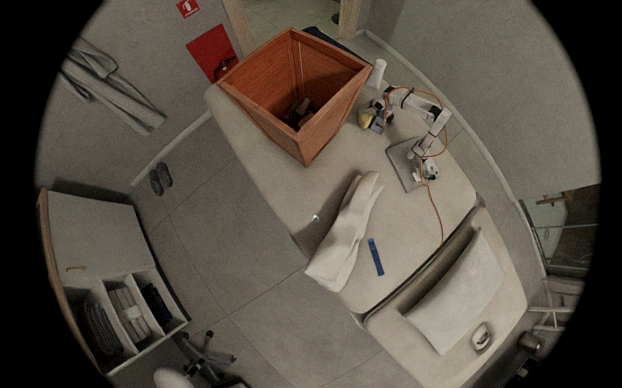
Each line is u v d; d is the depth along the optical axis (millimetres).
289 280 1138
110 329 475
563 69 362
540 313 972
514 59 614
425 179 564
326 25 1569
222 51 918
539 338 730
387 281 555
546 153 720
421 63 1289
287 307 1102
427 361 483
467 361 465
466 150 1306
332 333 1065
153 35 554
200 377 927
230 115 665
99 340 378
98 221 718
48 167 440
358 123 651
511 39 548
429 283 550
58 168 515
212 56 902
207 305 1091
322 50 371
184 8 549
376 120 488
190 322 1056
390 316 532
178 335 1025
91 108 541
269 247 1177
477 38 739
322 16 1607
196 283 1120
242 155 640
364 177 551
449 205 597
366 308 544
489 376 879
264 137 642
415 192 605
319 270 473
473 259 496
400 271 561
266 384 967
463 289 463
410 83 1421
